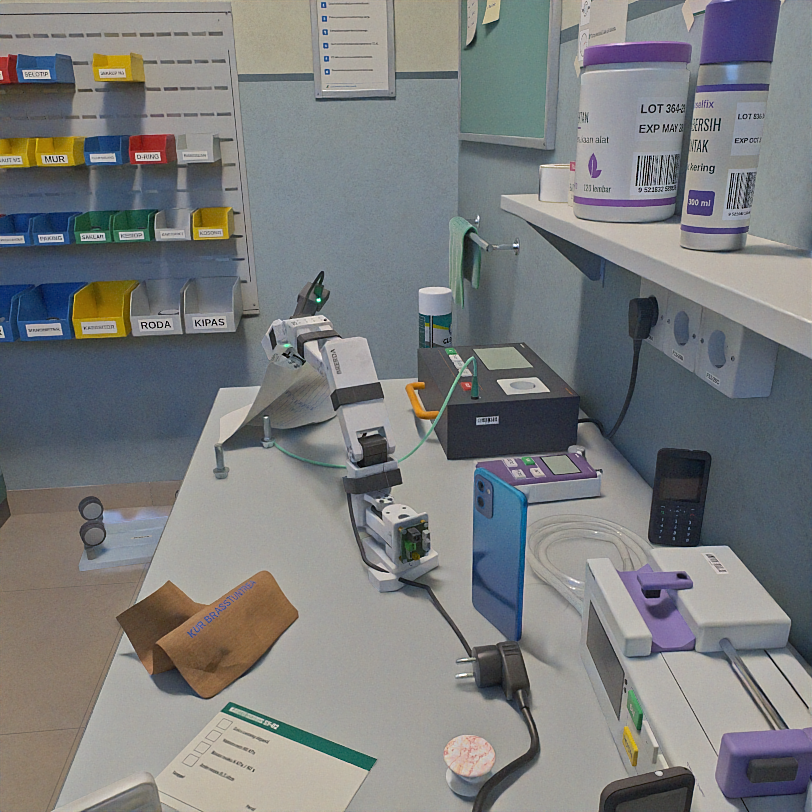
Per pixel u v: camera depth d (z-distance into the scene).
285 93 2.295
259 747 0.598
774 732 0.442
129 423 2.631
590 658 0.654
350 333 2.595
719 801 0.443
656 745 0.496
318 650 0.709
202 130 2.298
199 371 2.589
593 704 0.637
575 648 0.705
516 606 0.692
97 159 2.136
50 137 2.232
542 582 0.806
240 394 1.388
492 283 1.999
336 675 0.676
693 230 0.662
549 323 1.485
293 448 1.152
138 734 0.615
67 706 1.804
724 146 0.625
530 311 1.625
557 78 1.341
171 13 2.174
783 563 0.728
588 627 0.655
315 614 0.761
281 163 2.368
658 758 0.488
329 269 2.507
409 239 2.498
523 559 0.674
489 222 1.994
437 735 0.608
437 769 0.576
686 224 0.669
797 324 0.446
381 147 2.382
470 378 1.173
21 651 1.997
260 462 1.107
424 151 2.400
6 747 1.686
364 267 2.516
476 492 0.711
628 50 0.786
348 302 2.555
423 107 2.351
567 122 1.305
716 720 0.502
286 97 2.299
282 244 2.460
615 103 0.808
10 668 1.935
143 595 0.798
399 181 2.426
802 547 0.696
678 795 0.421
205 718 0.630
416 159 2.406
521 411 1.086
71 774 0.577
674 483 0.838
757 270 0.578
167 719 0.630
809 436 0.676
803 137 0.661
